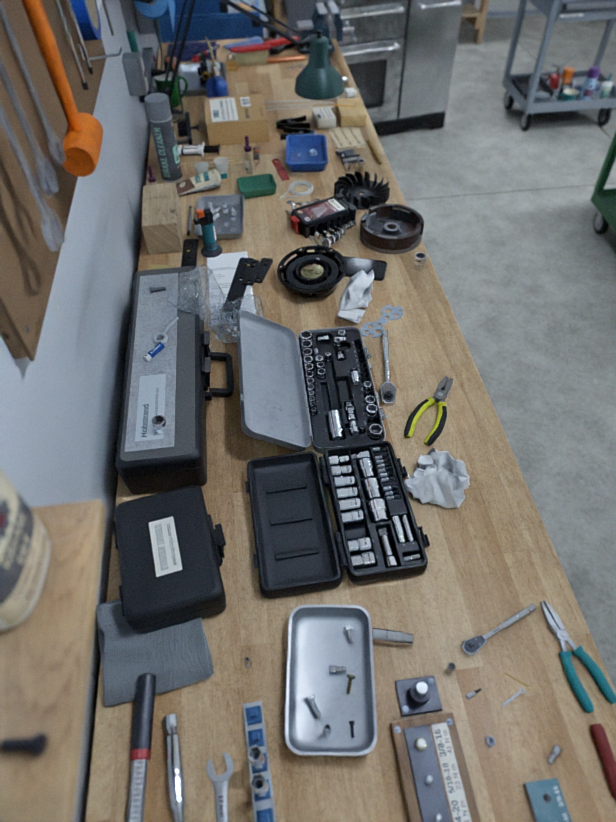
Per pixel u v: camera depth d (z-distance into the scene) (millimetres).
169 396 1120
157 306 1287
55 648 470
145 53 2160
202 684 886
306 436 1162
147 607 885
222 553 988
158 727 849
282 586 947
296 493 1080
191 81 2290
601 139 3849
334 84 1725
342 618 939
